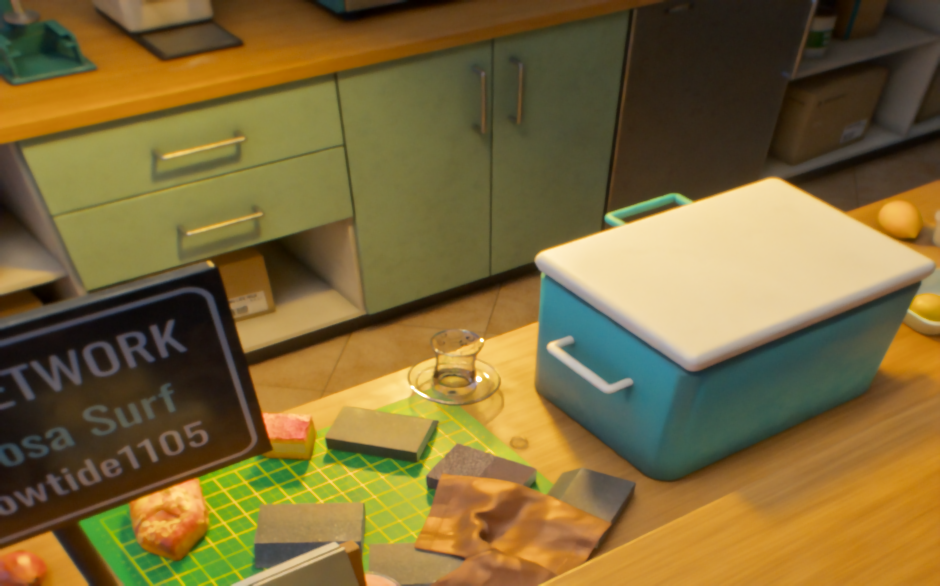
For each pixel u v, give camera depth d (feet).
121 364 1.702
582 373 3.709
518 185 8.374
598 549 3.735
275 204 7.172
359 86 6.813
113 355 1.678
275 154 6.857
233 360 1.838
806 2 8.614
